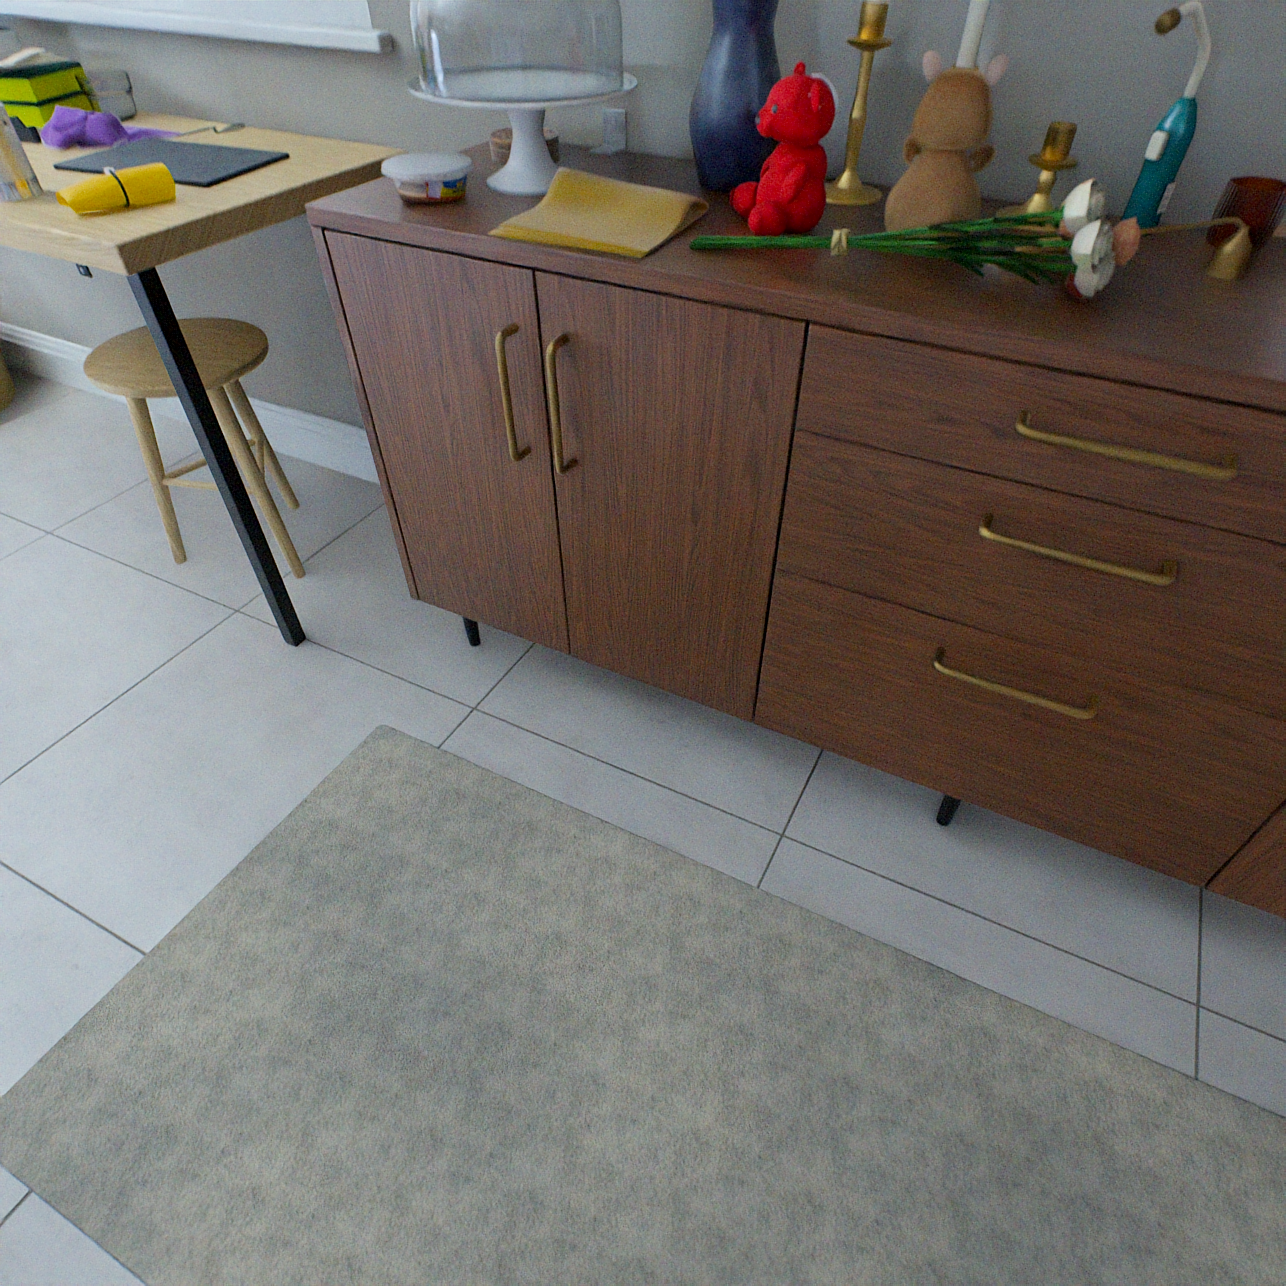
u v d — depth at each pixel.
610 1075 1.021
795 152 0.902
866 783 1.363
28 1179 0.934
